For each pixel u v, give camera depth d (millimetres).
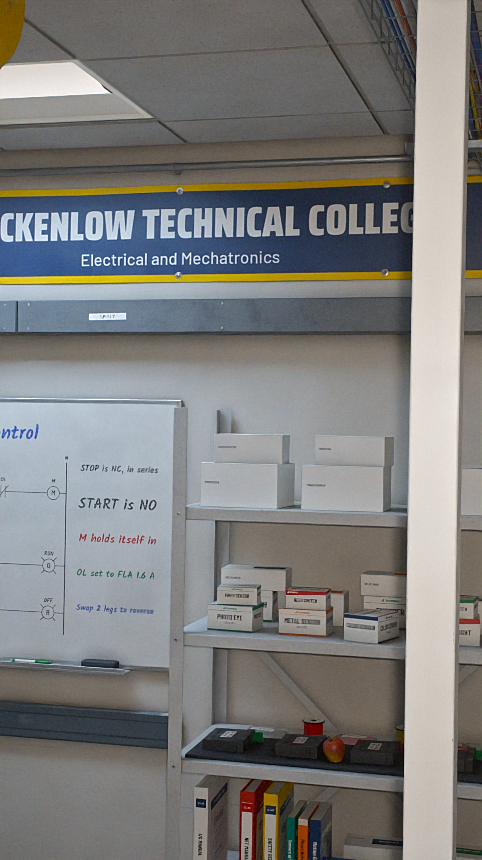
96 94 3552
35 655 4025
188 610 3916
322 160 3777
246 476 3463
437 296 1289
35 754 4043
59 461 4007
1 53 1943
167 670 3914
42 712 4010
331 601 3602
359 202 3782
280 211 3838
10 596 4048
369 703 3773
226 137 3808
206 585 3902
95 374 3998
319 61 3007
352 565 3787
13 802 4061
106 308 3879
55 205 4026
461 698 3704
